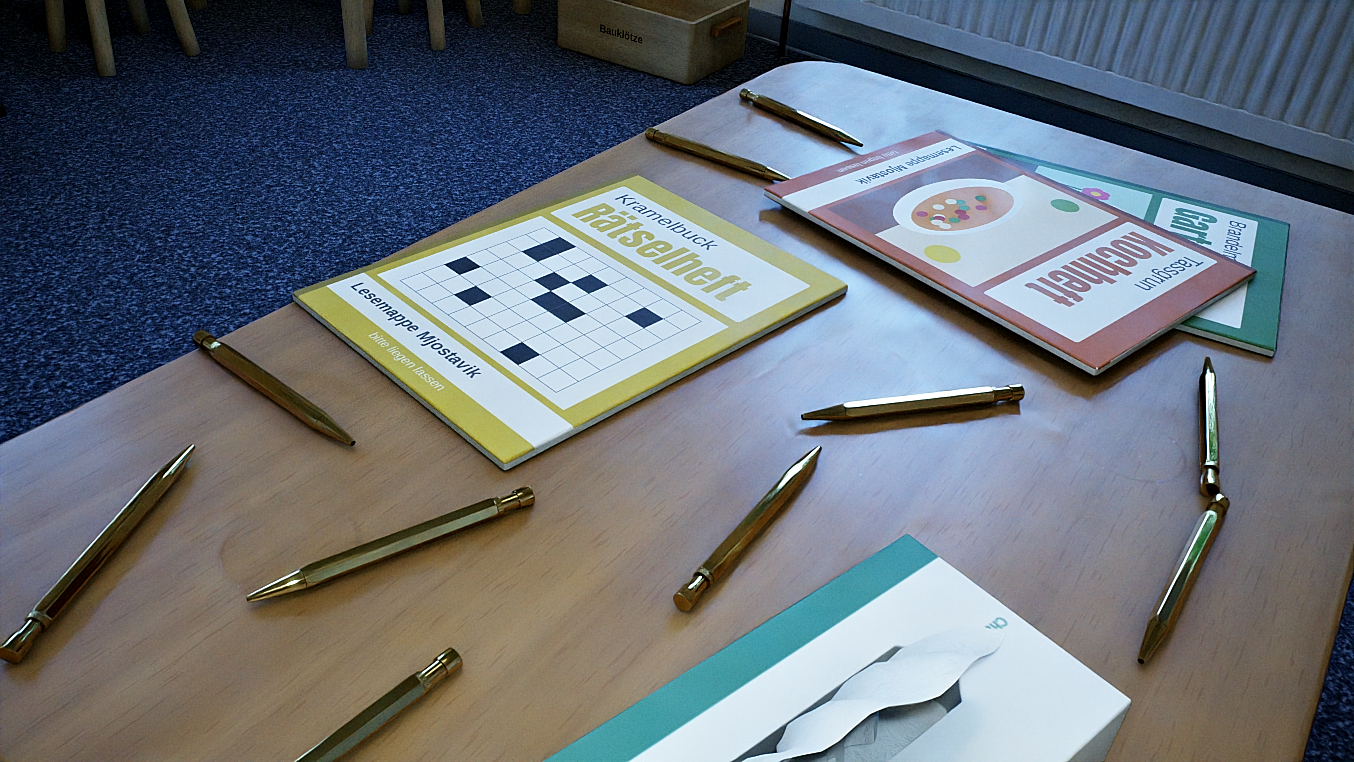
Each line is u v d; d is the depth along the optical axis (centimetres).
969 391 63.8
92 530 51.1
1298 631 51.7
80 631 46.4
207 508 52.8
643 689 46.1
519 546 52.4
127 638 46.3
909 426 62.3
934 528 55.6
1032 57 208.3
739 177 87.1
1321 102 182.0
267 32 234.4
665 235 77.0
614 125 208.4
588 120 209.4
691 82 227.4
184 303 148.9
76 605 47.5
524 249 73.9
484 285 69.8
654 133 91.0
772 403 63.1
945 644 39.2
